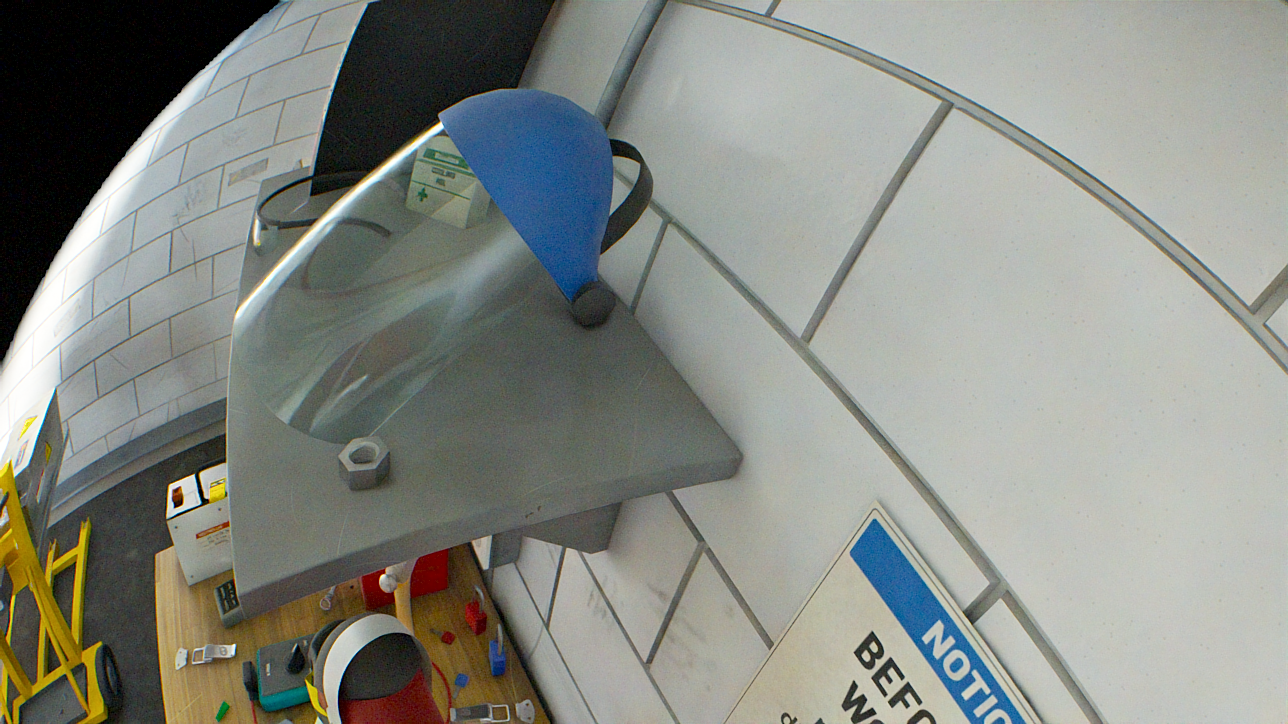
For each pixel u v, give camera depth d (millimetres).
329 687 462
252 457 314
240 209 1105
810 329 406
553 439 423
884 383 377
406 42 340
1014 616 371
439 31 356
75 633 1132
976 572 380
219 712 745
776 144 353
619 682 787
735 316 445
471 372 423
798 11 280
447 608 1016
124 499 1439
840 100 304
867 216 334
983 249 295
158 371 1338
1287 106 138
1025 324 298
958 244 303
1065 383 297
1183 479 271
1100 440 295
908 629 428
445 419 394
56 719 979
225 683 777
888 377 373
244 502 300
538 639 965
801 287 392
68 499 1257
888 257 338
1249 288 208
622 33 395
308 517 318
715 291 450
